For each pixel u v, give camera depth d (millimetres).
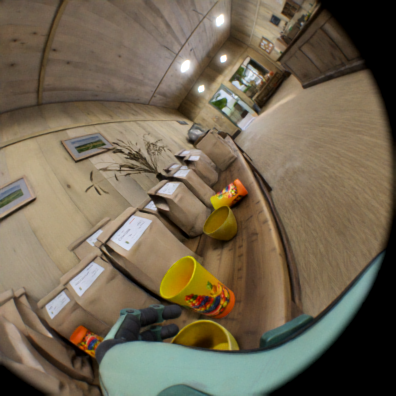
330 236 235
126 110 2320
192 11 1237
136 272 230
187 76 3968
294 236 520
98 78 1610
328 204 342
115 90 2149
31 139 785
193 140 2895
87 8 478
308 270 264
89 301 196
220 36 2726
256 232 221
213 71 4358
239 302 122
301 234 470
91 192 858
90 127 1355
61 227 590
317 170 554
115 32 1052
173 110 5321
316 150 625
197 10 1239
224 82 4378
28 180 607
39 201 589
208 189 629
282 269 107
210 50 3303
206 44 2784
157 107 3991
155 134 2172
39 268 376
